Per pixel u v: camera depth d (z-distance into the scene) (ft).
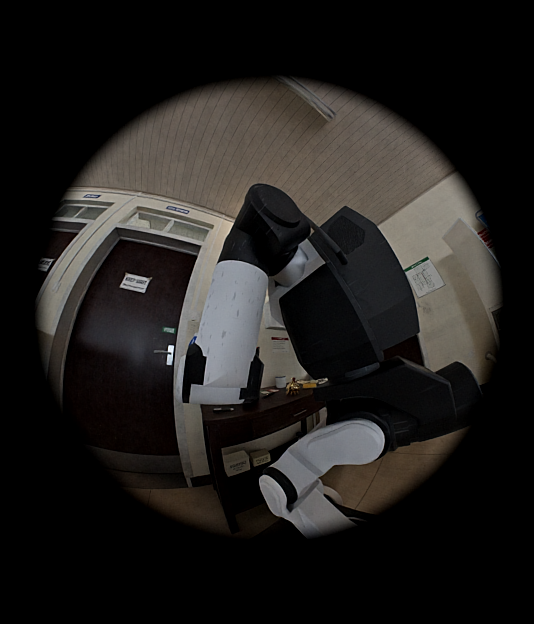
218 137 1.765
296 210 0.509
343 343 0.538
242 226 0.521
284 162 2.838
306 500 0.379
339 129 1.397
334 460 0.355
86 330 1.206
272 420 1.469
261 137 1.965
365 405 0.486
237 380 0.438
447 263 2.029
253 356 0.526
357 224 0.577
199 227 4.016
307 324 0.691
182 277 3.305
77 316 1.074
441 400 0.168
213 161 2.530
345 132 1.436
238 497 0.697
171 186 2.907
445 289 2.191
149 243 2.833
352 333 0.511
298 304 0.742
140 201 2.485
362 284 0.527
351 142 1.712
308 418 3.208
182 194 3.384
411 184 2.175
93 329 1.351
